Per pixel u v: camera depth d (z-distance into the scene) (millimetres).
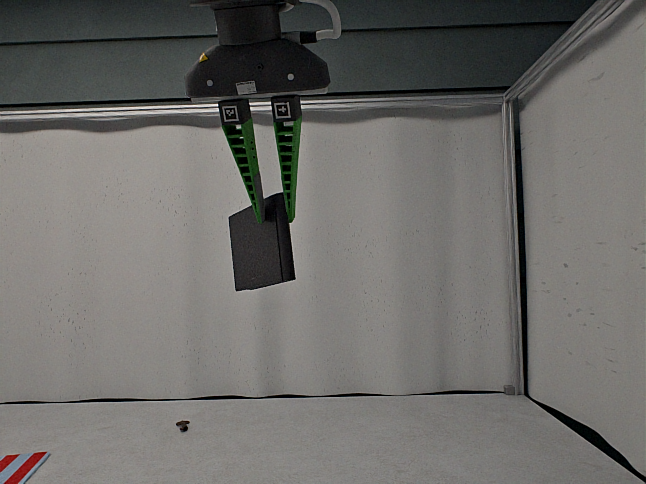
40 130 1175
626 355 742
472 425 912
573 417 931
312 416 991
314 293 1151
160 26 1271
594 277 840
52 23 1279
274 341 1162
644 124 676
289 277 522
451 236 1163
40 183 1172
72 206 1170
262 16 435
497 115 1151
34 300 1168
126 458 803
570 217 904
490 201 1150
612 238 782
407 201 1147
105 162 1184
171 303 1155
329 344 1150
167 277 1157
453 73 1253
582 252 875
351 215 1165
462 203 1162
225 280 1172
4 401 1161
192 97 484
